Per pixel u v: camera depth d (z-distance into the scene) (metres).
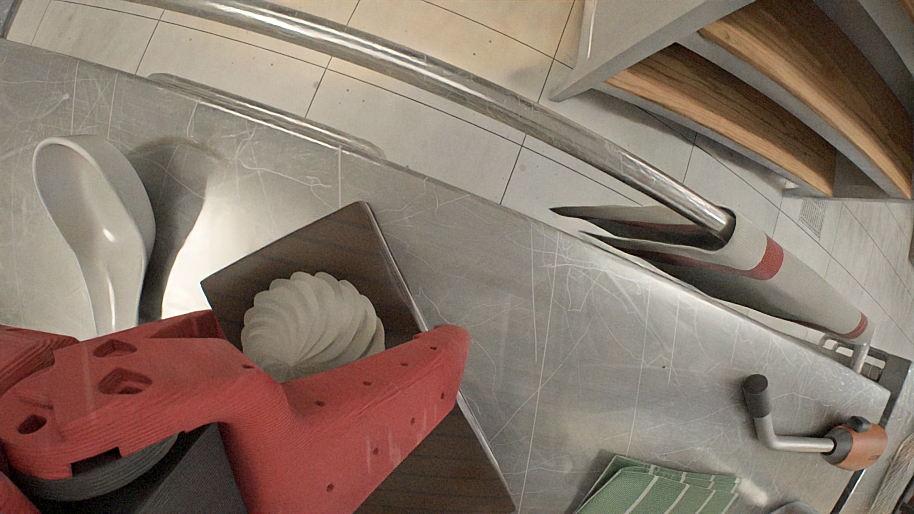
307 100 0.921
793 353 0.188
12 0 0.098
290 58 0.897
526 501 0.163
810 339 1.402
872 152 0.599
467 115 0.998
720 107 0.851
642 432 0.170
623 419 0.166
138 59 0.808
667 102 0.821
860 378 0.219
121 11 0.769
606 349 0.158
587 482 0.168
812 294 0.202
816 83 0.534
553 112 0.158
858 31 0.509
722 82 0.845
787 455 0.206
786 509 0.208
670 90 0.819
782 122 0.902
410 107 0.970
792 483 0.217
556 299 0.151
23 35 0.680
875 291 1.525
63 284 0.114
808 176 0.950
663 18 0.506
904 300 1.673
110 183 0.087
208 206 0.124
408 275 0.139
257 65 0.883
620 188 1.101
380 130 0.965
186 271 0.125
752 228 0.179
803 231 1.296
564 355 0.155
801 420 0.203
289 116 0.225
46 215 0.109
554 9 0.997
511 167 1.036
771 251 0.184
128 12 0.774
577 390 0.158
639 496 0.167
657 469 0.172
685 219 0.247
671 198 0.173
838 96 0.552
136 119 0.113
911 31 0.229
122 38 0.784
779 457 0.203
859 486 0.271
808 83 0.529
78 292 0.116
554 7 0.996
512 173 1.040
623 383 0.163
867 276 1.478
